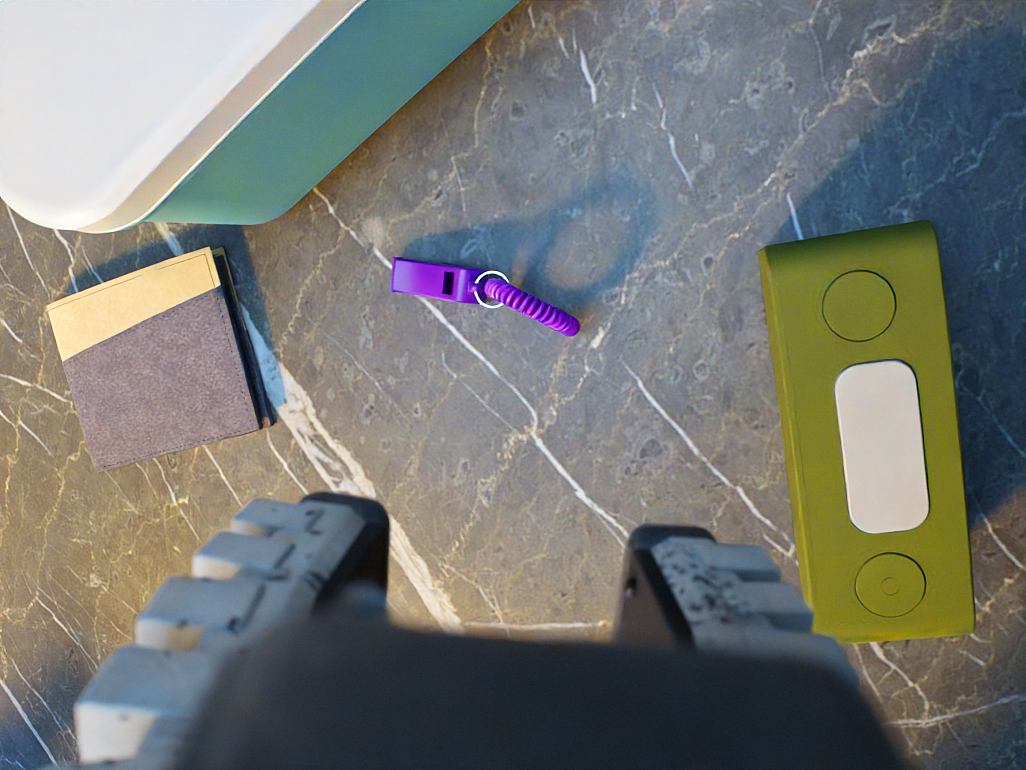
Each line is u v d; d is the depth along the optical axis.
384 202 0.377
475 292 0.350
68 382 0.425
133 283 0.400
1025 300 0.314
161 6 0.244
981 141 0.310
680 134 0.339
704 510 0.359
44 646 0.472
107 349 0.411
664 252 0.348
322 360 0.396
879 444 0.262
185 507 0.430
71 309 0.412
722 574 0.106
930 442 0.259
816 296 0.262
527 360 0.370
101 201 0.261
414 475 0.393
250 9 0.237
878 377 0.260
